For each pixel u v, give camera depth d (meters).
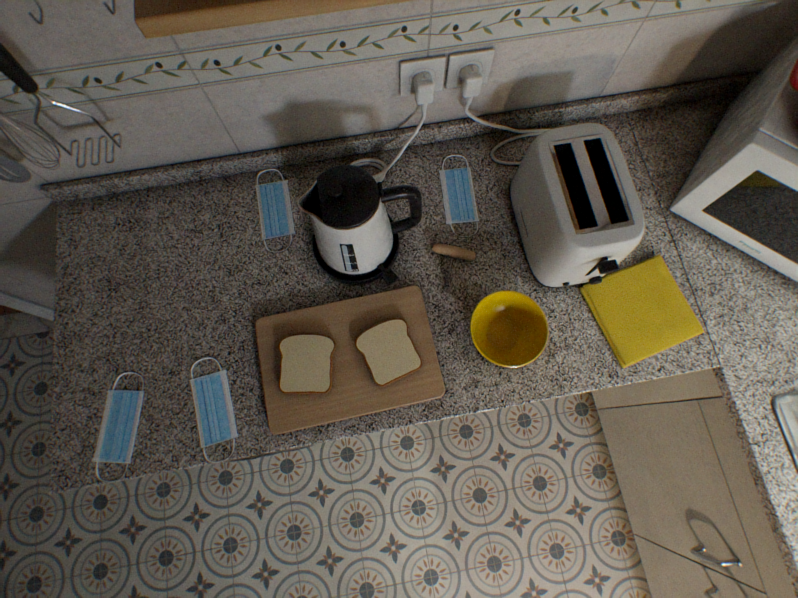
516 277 0.968
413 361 0.890
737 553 1.025
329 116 0.936
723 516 1.050
